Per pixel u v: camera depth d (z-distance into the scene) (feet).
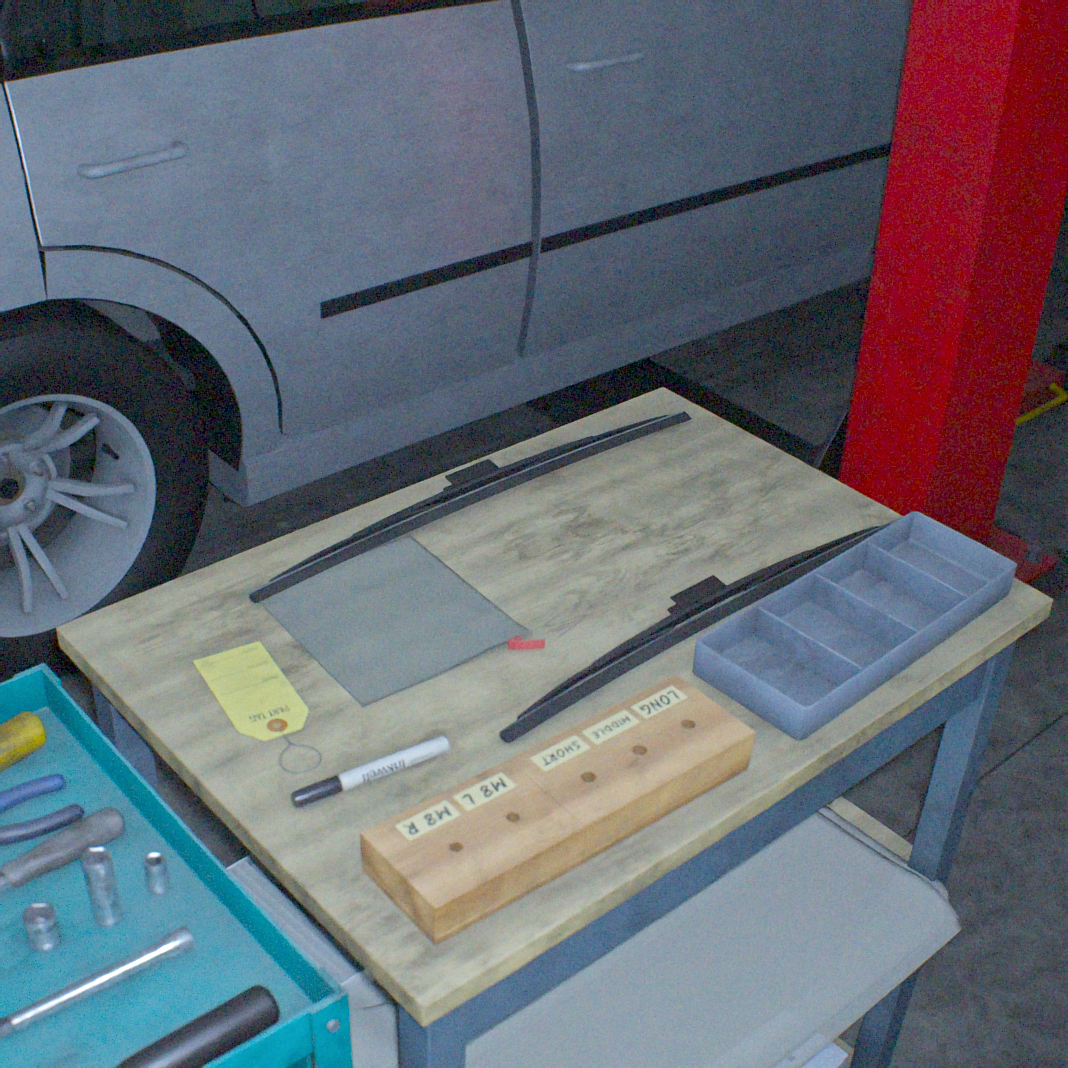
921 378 8.655
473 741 3.856
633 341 10.436
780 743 3.902
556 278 9.446
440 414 9.481
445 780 3.728
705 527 4.758
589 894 3.427
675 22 9.332
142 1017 3.216
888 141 11.161
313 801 3.603
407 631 4.231
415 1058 3.412
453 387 9.485
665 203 9.774
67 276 7.156
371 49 7.959
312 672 4.059
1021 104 7.725
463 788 3.526
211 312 7.788
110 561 8.330
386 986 3.240
